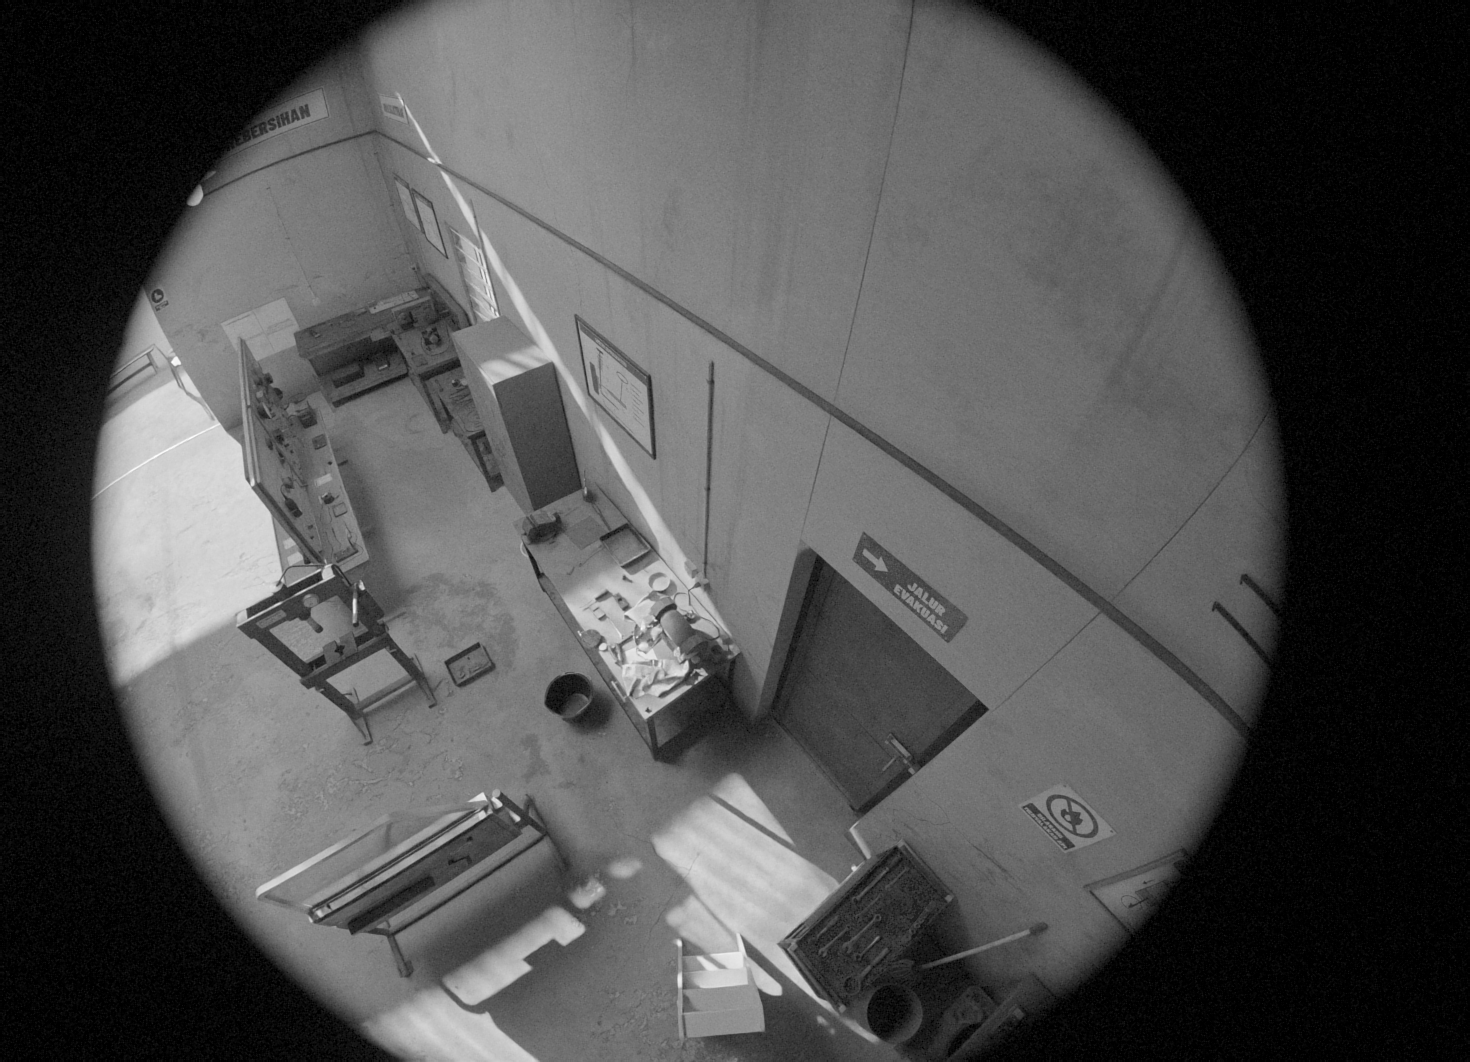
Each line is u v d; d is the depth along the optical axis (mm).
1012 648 1419
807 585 2474
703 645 2942
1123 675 1148
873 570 1777
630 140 1755
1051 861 1638
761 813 3295
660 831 3228
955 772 1905
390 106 4155
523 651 4057
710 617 3263
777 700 3464
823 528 1911
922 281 1150
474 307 4965
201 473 5469
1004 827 1790
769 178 1358
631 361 2552
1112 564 1068
